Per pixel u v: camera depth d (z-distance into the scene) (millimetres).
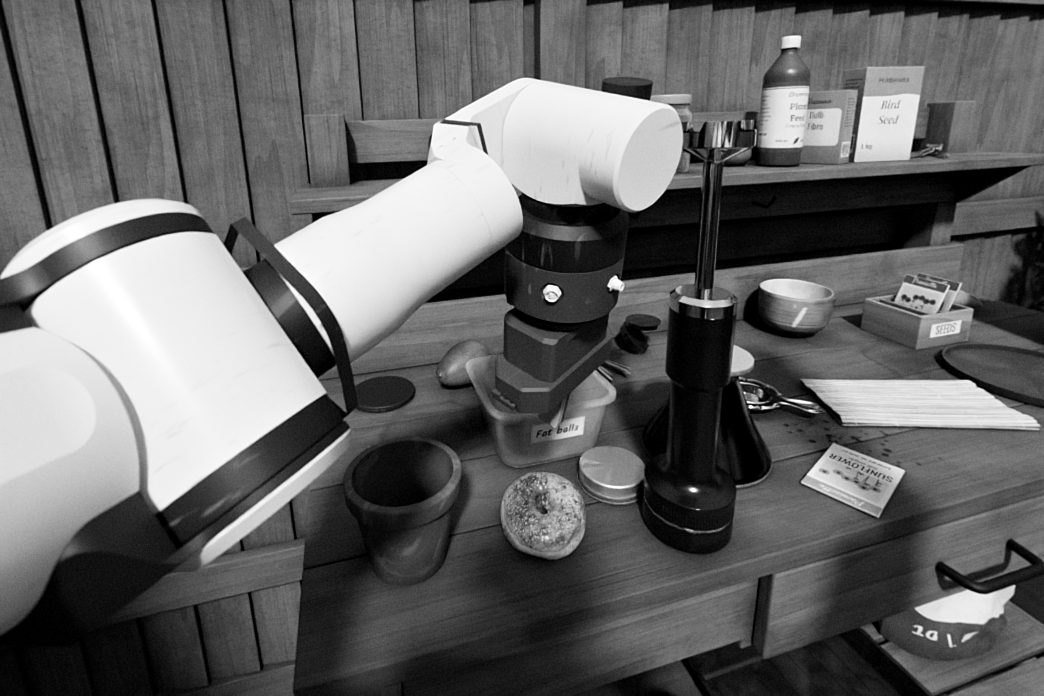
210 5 801
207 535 168
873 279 1129
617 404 755
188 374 179
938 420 679
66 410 154
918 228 1199
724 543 491
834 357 883
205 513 170
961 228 1307
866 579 535
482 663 449
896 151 969
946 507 544
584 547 502
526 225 344
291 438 186
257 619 1067
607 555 492
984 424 670
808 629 528
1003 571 601
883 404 723
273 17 828
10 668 946
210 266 205
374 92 899
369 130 850
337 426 206
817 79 1124
